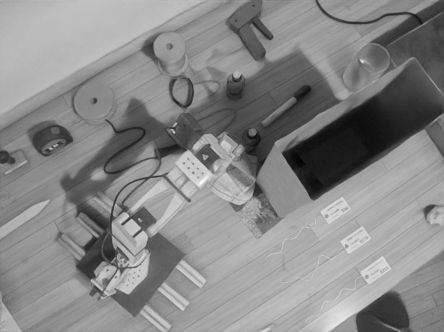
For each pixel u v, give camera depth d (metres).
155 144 0.875
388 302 1.674
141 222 0.577
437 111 0.617
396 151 0.873
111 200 0.845
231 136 0.669
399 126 0.733
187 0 0.584
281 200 0.730
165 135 0.879
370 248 0.829
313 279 0.815
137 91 0.901
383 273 0.817
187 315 0.800
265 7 0.948
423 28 0.859
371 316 1.662
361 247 0.829
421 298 1.683
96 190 0.853
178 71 0.907
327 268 0.820
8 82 0.514
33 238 0.831
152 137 0.878
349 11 0.947
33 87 0.556
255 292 0.810
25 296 0.806
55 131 0.814
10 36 0.467
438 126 0.830
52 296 0.806
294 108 0.894
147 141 0.876
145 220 0.580
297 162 0.866
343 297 0.808
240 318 0.799
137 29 0.578
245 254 0.826
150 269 0.793
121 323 0.796
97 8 0.496
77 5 0.482
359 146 0.875
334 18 0.936
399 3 0.953
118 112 0.890
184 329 0.794
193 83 0.902
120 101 0.896
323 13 0.945
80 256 0.804
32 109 0.885
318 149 0.873
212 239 0.832
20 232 0.833
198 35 0.931
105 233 0.808
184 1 0.582
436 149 0.875
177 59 0.839
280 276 0.817
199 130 0.651
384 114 0.758
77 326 0.794
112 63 0.909
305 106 0.895
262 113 0.891
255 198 0.849
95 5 0.492
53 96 0.889
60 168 0.863
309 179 0.858
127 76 0.909
